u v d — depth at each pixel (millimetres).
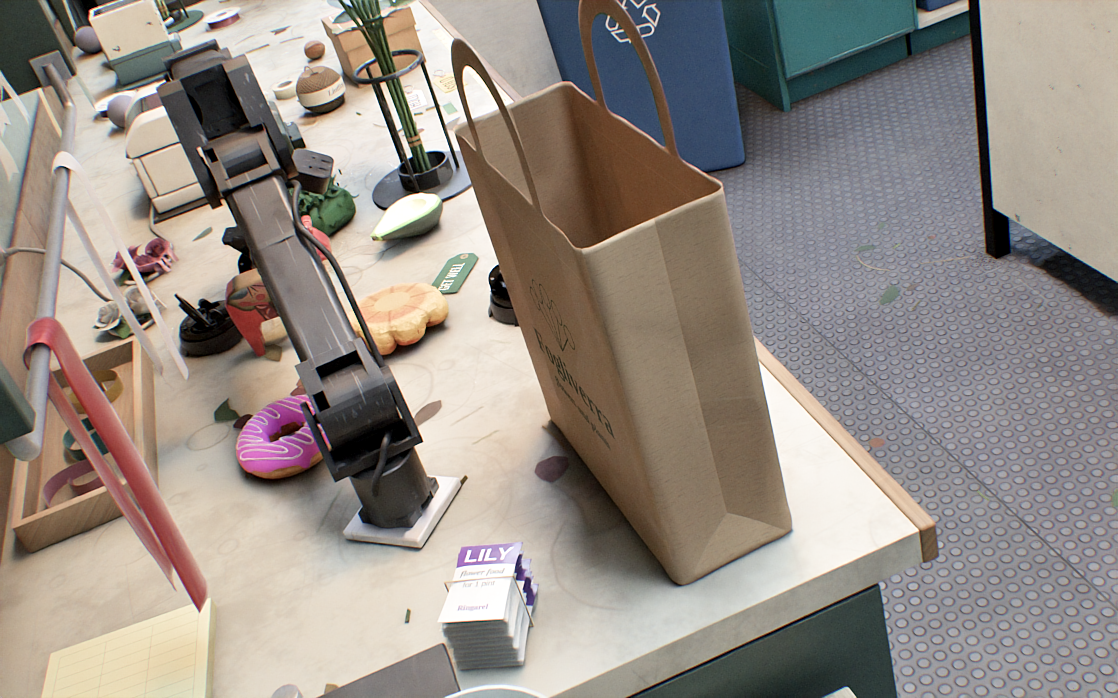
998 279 2625
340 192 1545
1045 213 2428
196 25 2640
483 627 841
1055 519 2022
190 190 1752
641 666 847
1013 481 2119
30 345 765
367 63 1545
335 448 982
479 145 869
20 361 1440
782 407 1027
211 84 1071
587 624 879
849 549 873
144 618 1015
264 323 1399
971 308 2564
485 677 862
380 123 1843
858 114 3460
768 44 3502
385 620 937
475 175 935
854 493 919
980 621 1890
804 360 2565
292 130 1853
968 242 2773
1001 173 2527
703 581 884
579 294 776
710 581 882
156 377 1359
